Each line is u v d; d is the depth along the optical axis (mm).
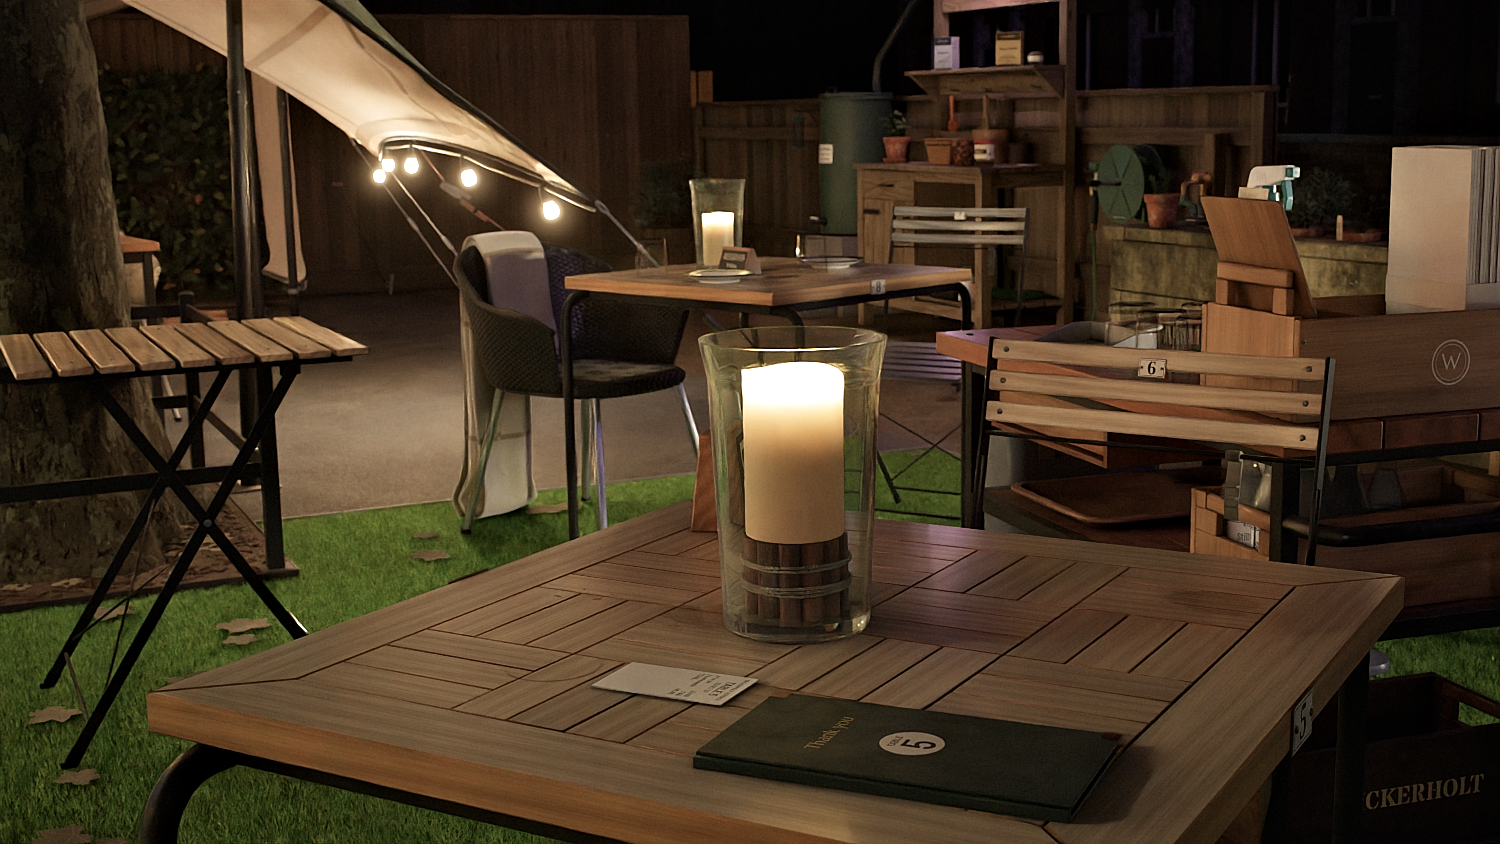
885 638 1326
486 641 1334
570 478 4352
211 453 6158
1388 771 2262
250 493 5483
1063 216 8542
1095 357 2056
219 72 10882
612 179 12396
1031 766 1033
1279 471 2099
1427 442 2090
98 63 10856
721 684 1215
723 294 3958
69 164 4501
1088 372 2485
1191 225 7096
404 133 6680
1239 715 1140
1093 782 1024
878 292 4101
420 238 11882
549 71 12090
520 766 1075
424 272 11919
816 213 11143
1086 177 8583
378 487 5537
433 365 8244
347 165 11600
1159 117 8050
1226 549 2291
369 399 7280
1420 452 2147
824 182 9906
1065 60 8411
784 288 3946
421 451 6122
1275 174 2783
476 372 4988
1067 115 8456
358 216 11684
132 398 4762
